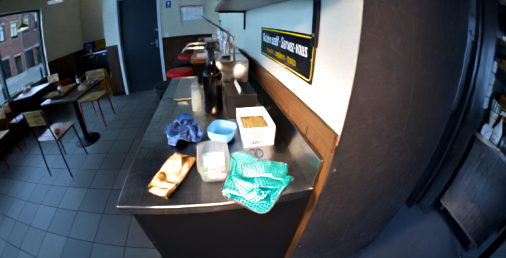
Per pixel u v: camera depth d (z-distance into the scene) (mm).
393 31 291
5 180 1206
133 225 1248
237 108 774
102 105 3327
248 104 833
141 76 3769
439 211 1067
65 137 2269
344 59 345
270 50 776
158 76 3844
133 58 3558
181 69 2322
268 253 692
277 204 518
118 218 1279
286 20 593
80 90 1869
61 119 2800
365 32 287
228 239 576
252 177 525
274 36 709
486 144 612
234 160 551
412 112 411
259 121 738
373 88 347
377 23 280
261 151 651
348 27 313
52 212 1135
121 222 1251
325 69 419
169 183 492
